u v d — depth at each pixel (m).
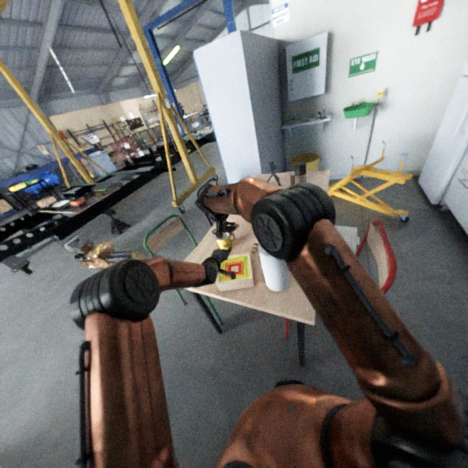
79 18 5.364
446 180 1.768
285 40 2.137
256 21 9.454
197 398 1.191
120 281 0.255
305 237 0.230
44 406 1.374
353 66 2.058
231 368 1.273
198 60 1.558
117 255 2.019
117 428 0.199
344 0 1.803
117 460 0.189
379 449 0.218
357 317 0.207
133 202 4.324
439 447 0.185
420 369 0.192
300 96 2.294
